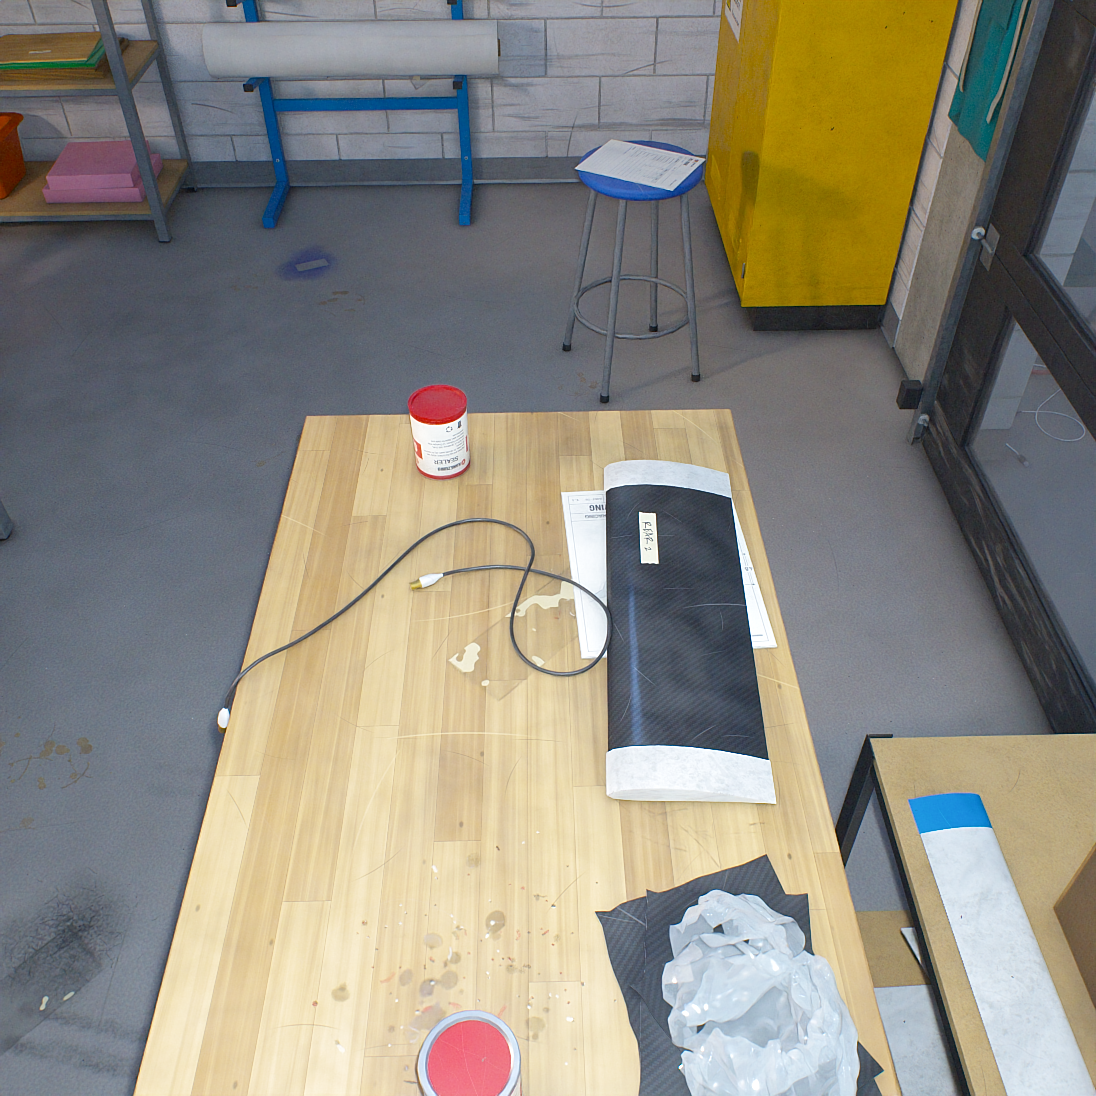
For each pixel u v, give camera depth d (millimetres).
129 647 2344
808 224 3053
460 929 909
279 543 1271
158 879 1929
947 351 2690
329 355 3211
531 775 1025
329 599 1202
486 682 1111
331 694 1100
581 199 3996
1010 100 2235
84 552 2572
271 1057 832
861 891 1905
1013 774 1355
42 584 2491
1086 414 1994
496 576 1228
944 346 2694
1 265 3636
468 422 1450
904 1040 1573
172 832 2001
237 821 989
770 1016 848
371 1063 829
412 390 3073
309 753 1046
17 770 2105
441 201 3989
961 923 1201
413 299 3455
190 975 881
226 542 2596
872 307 3252
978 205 2403
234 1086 816
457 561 1247
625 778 999
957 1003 1140
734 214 3316
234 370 3153
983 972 1158
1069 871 1254
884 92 2798
